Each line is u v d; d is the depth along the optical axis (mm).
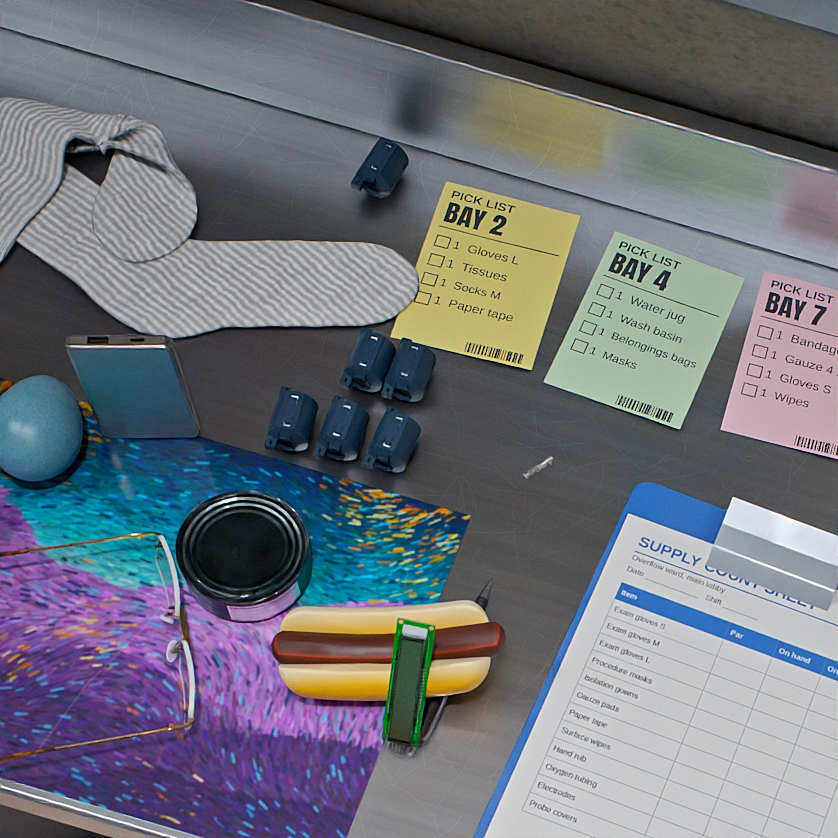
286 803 1025
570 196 1230
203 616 1068
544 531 1119
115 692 1042
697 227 1226
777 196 1173
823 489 1154
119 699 1041
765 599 1112
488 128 1191
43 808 1023
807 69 1089
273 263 1175
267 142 1221
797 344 1198
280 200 1202
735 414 1169
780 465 1158
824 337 1203
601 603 1098
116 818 1014
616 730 1064
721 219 1211
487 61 1143
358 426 1110
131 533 1086
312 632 1029
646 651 1088
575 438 1150
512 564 1107
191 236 1183
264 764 1034
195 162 1208
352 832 1025
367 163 1187
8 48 1231
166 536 1087
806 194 1163
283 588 1045
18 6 1210
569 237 1214
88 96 1221
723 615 1104
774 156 1138
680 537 1123
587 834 1036
